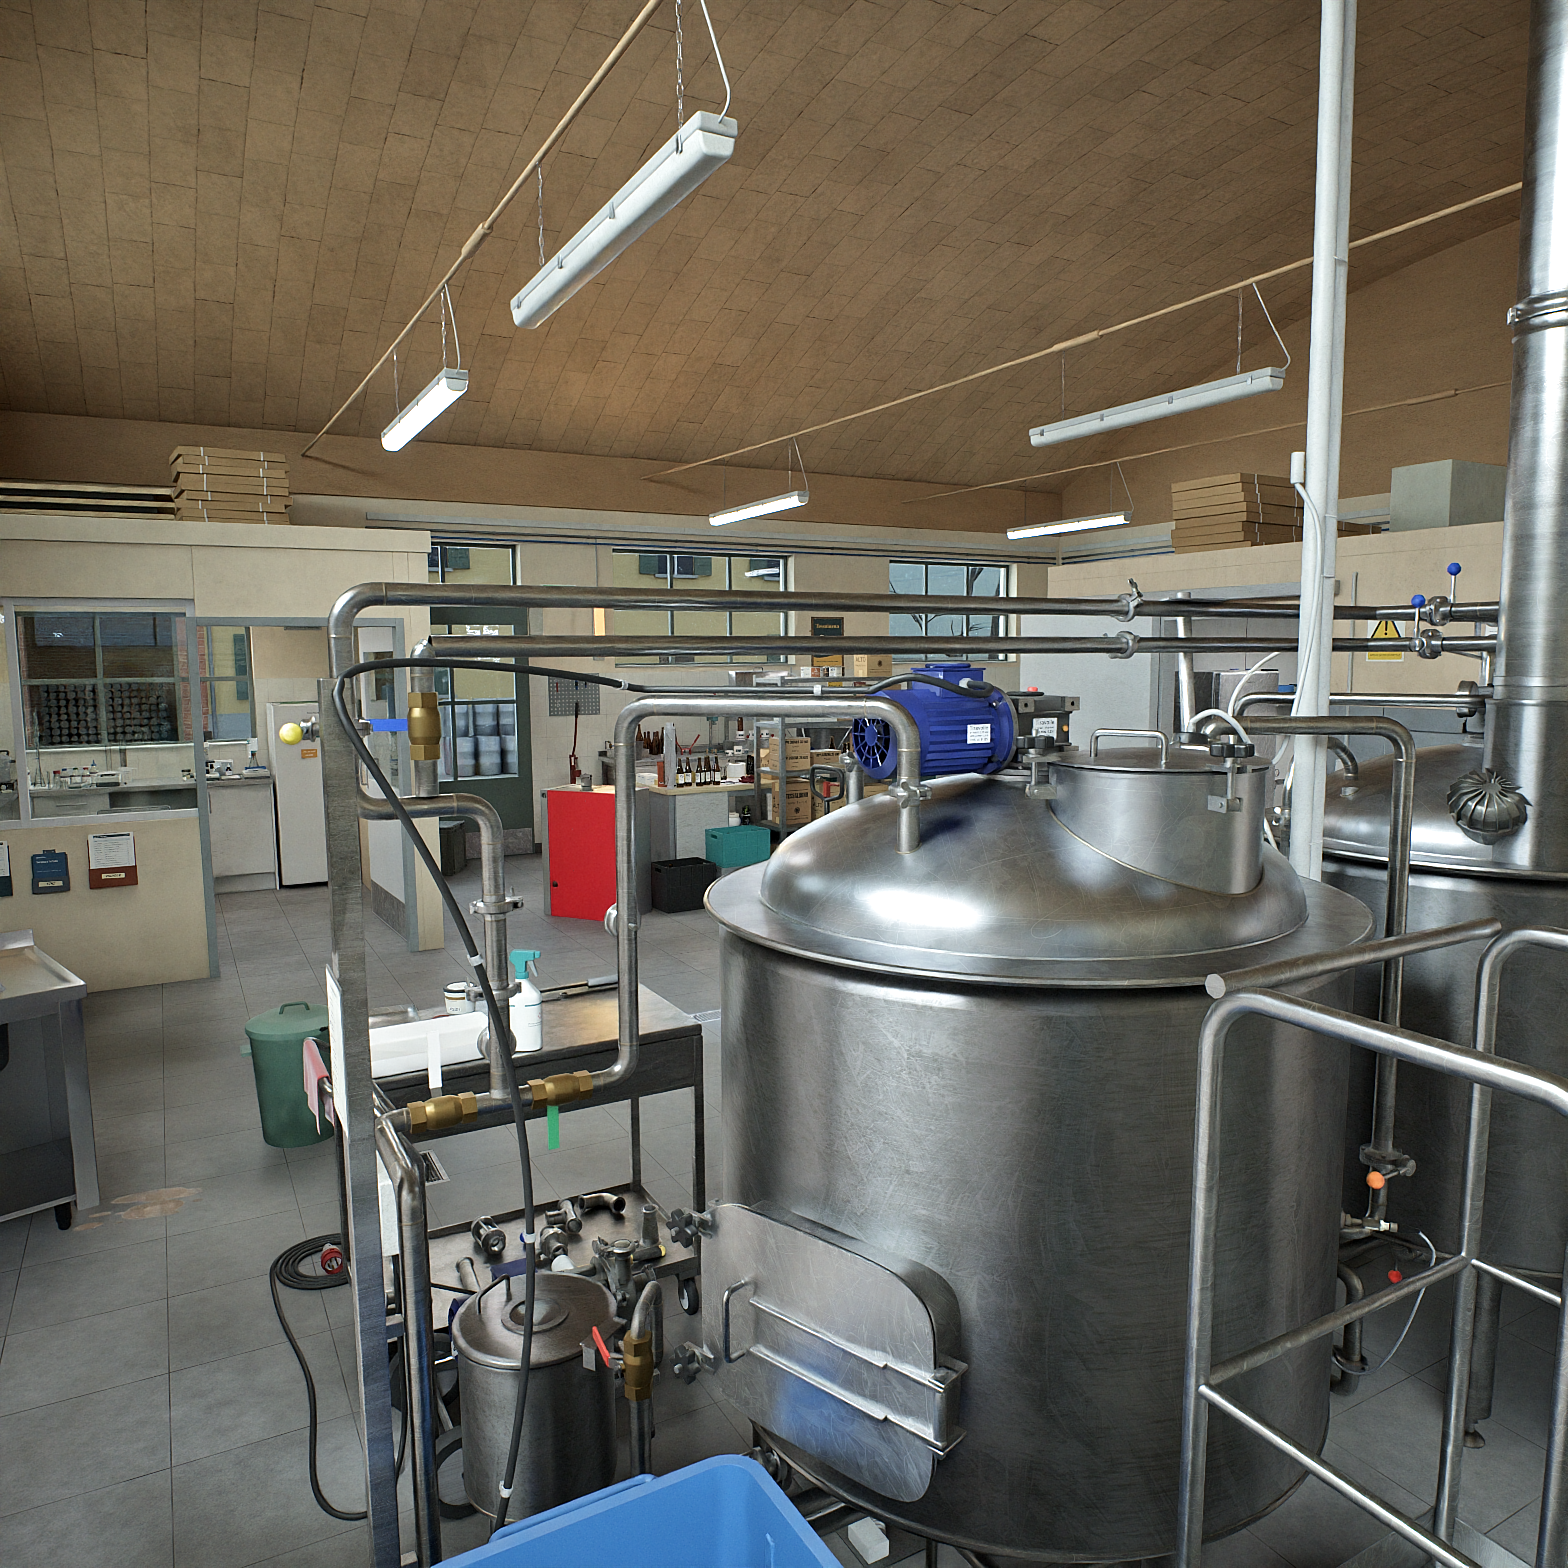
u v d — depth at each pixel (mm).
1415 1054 1082
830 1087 1763
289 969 6768
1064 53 6331
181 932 6508
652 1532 1741
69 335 7880
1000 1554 1710
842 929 1824
